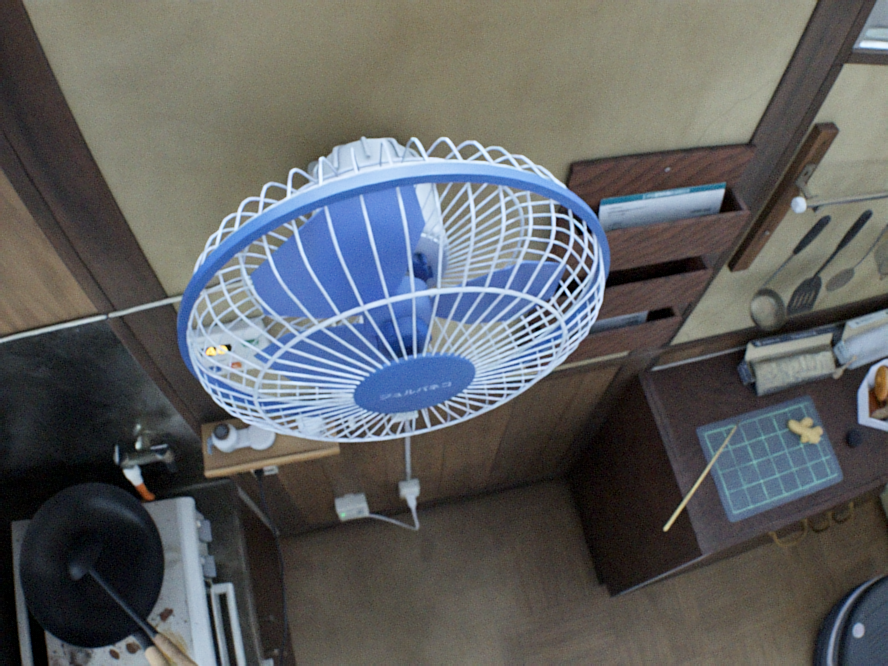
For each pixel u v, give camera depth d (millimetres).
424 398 575
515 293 470
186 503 1384
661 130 816
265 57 595
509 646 2019
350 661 1985
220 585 1403
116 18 509
